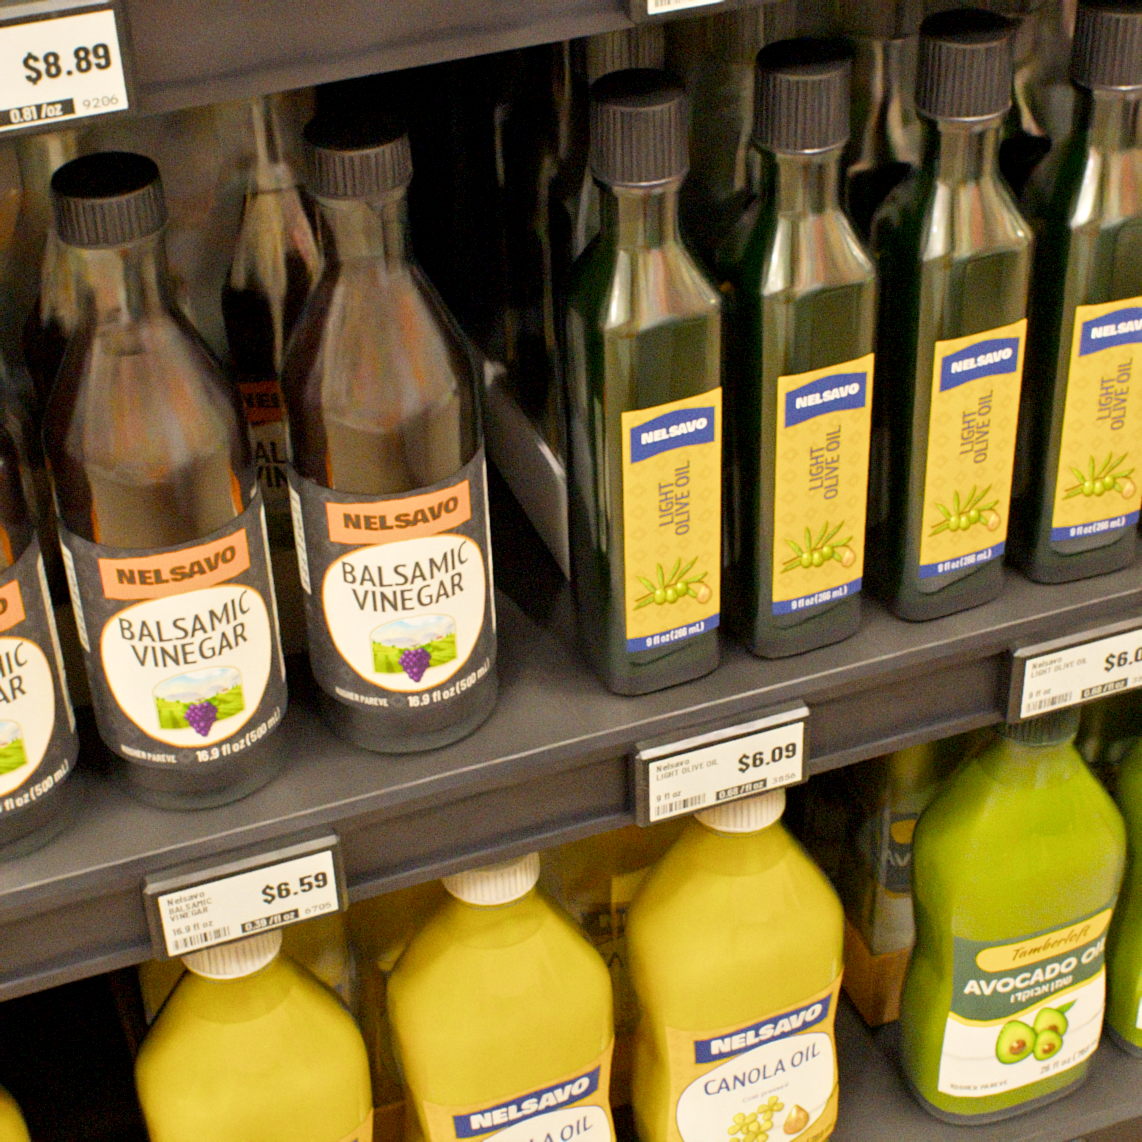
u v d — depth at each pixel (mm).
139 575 733
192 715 767
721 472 796
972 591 881
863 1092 1077
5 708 742
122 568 732
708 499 796
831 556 830
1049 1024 1033
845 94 738
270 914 791
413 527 756
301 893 791
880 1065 1090
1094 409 836
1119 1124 1060
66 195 677
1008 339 803
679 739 820
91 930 782
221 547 738
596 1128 971
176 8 616
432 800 799
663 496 787
